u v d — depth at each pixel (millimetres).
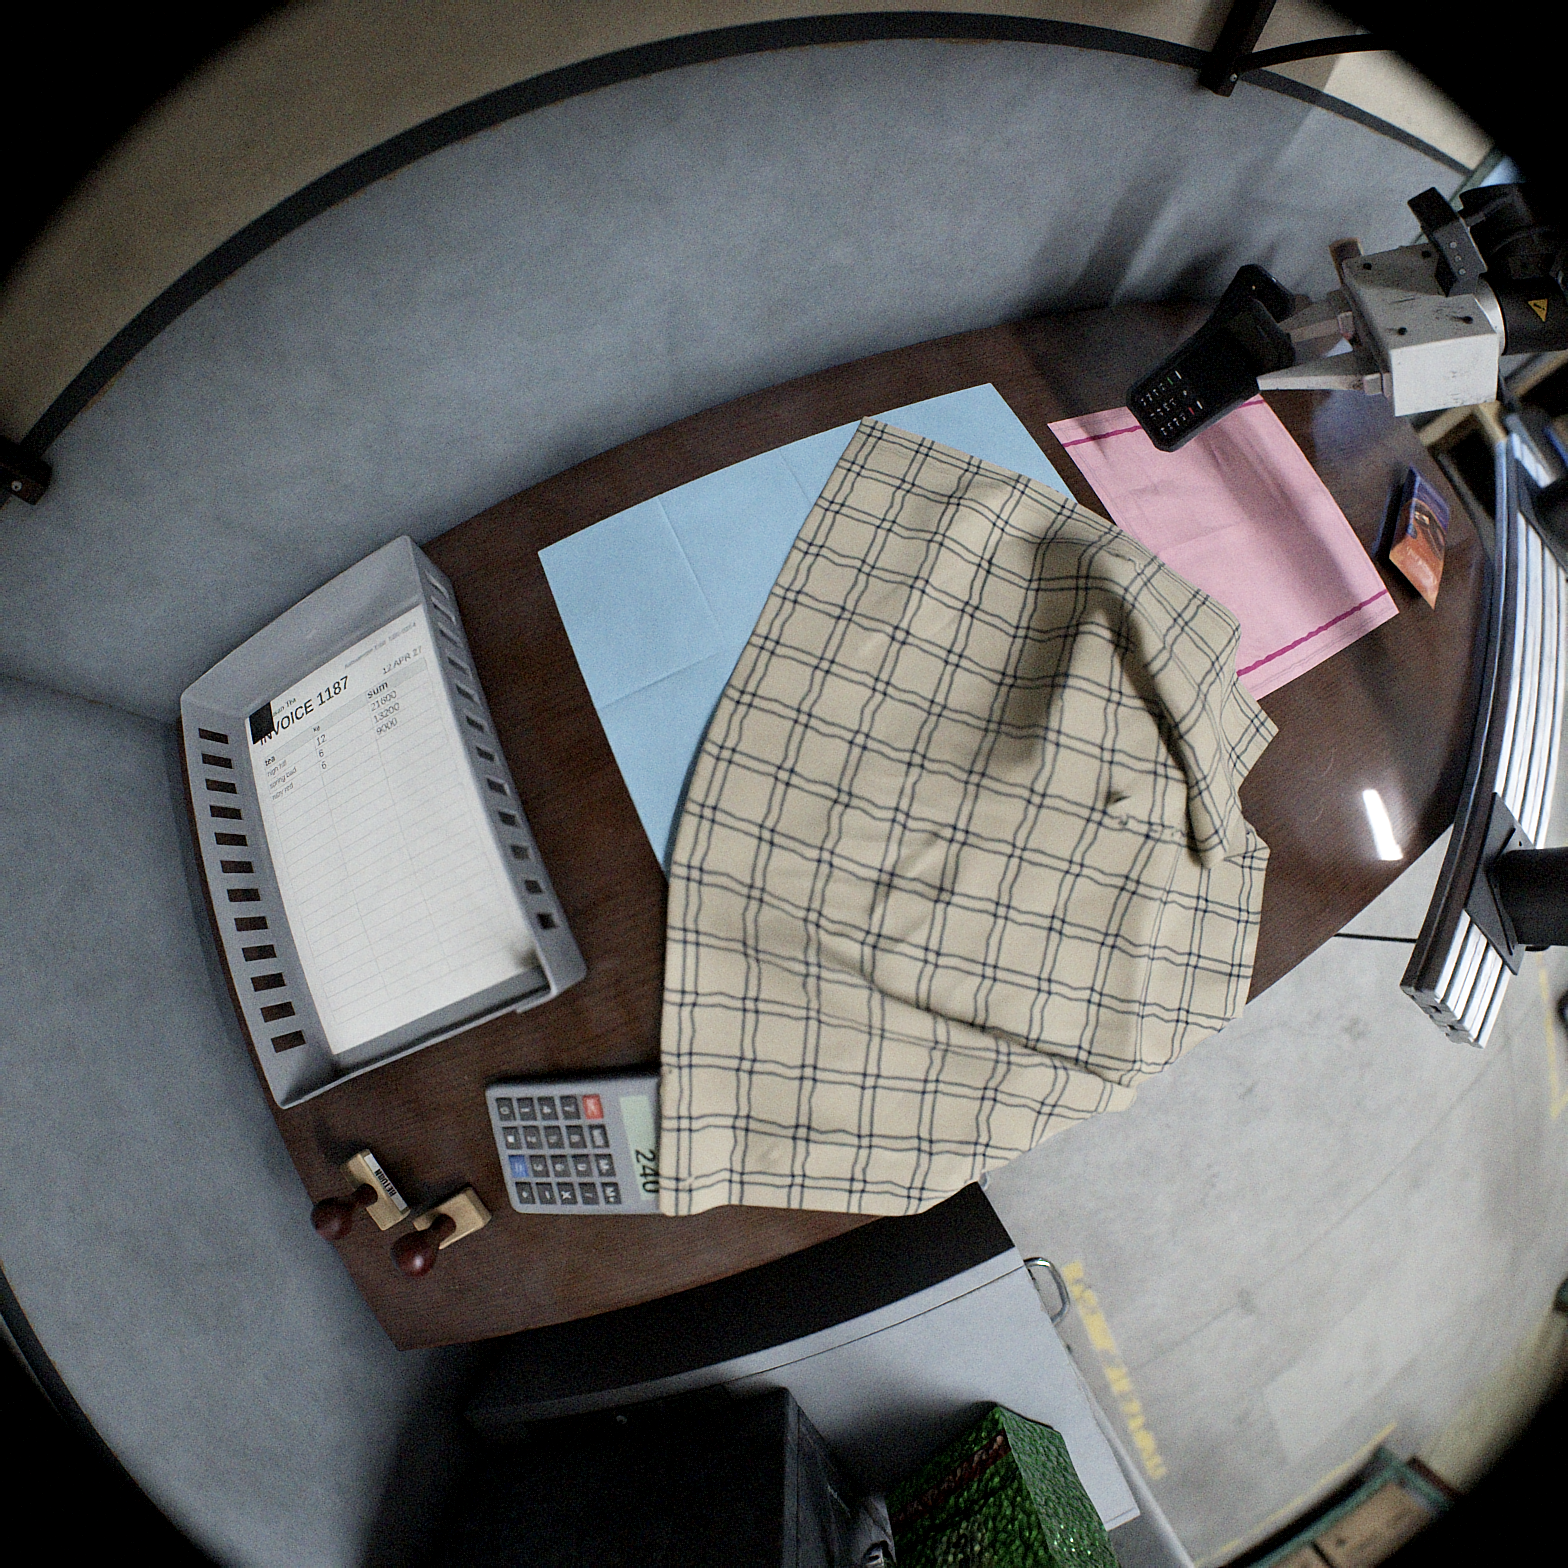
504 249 239
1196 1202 1018
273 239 159
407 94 131
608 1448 325
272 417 251
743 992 369
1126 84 215
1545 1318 837
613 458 422
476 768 331
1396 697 398
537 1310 339
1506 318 139
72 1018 231
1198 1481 885
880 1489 340
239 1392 197
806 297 365
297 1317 284
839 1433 350
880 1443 348
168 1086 290
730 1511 244
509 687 398
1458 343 162
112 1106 235
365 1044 361
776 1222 351
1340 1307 954
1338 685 399
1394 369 202
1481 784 369
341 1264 354
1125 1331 978
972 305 424
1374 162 252
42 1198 149
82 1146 198
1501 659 387
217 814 387
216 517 282
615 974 373
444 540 415
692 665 399
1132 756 350
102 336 132
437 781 376
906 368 434
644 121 198
